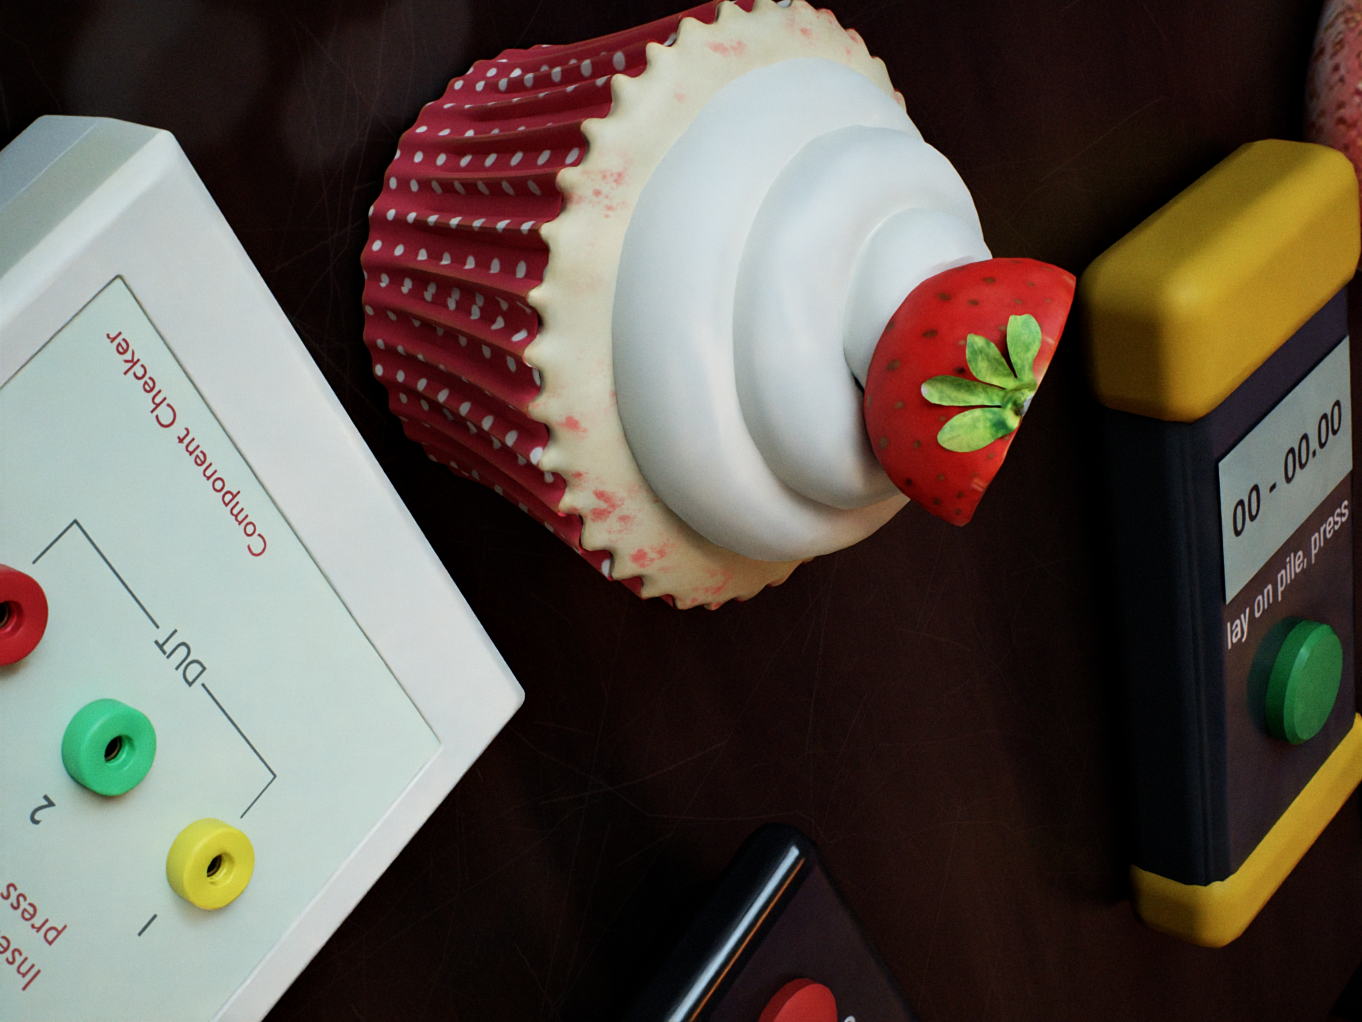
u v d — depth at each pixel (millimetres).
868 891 344
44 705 184
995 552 351
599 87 208
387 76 231
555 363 206
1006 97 325
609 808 288
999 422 197
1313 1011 524
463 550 256
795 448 208
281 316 196
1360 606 485
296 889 212
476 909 271
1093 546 376
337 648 209
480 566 259
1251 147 376
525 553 264
